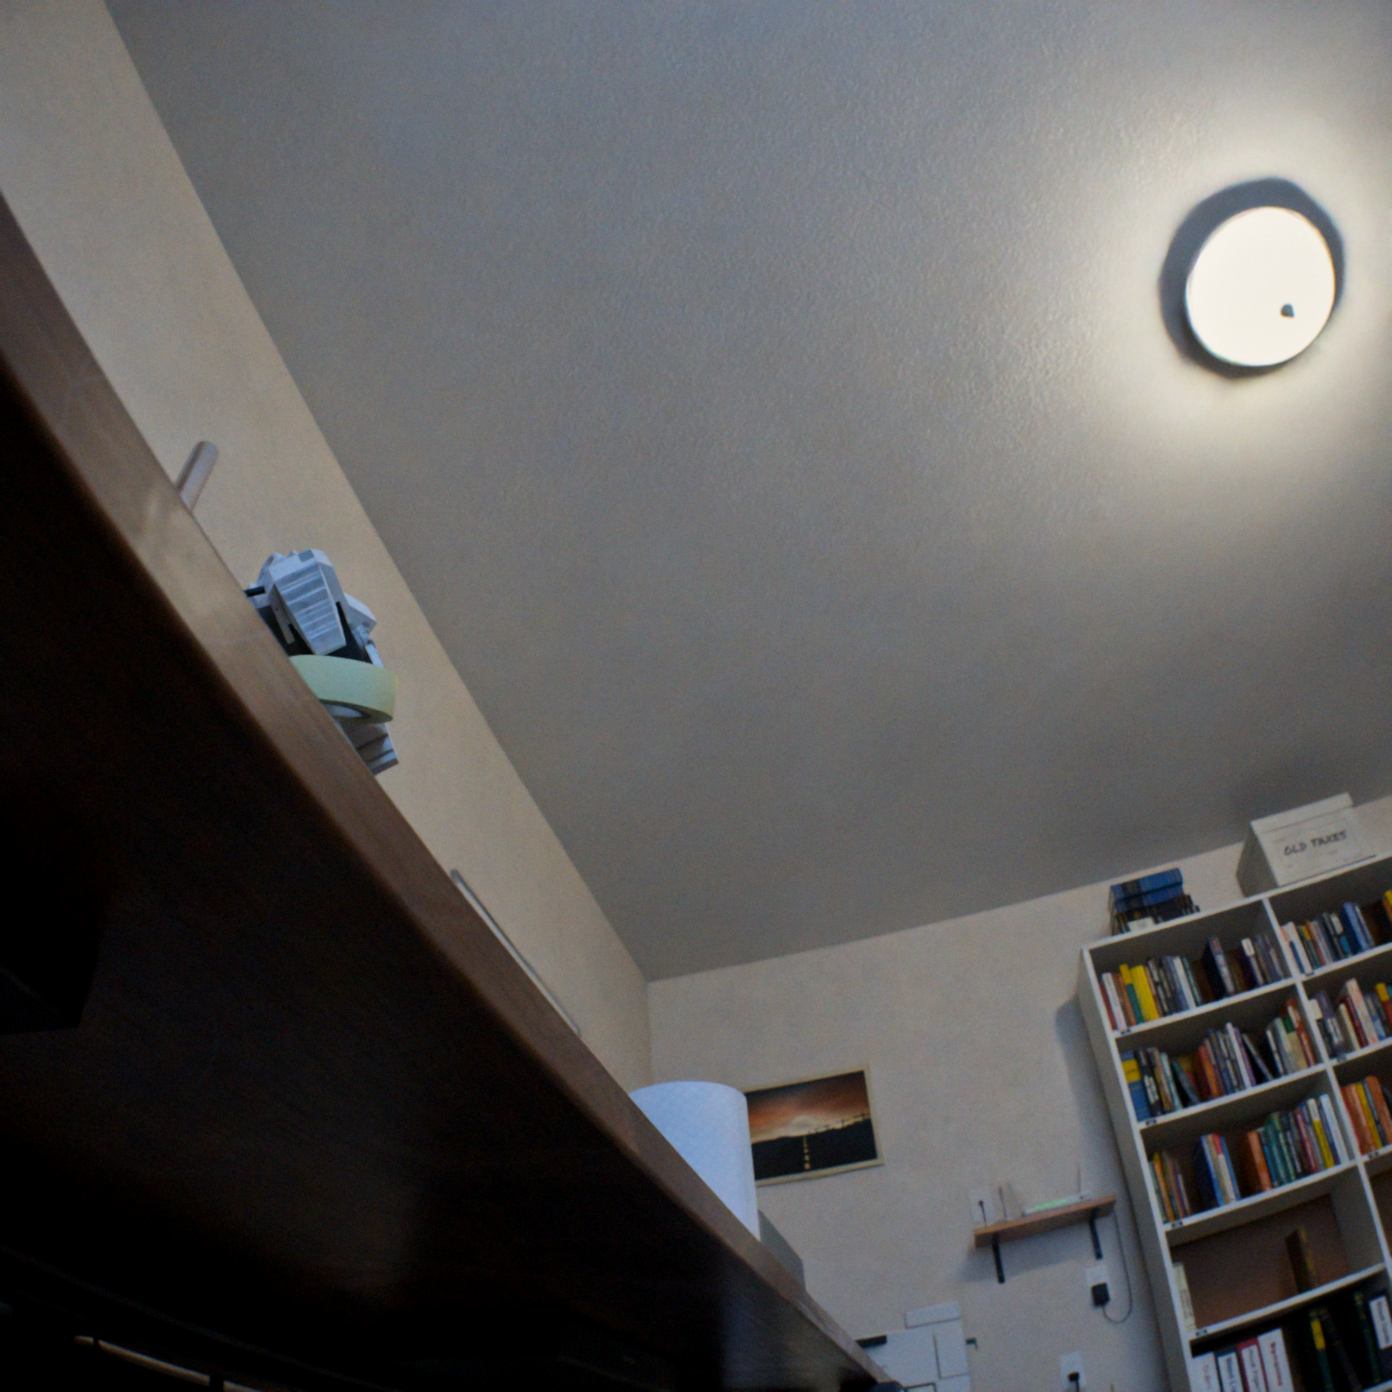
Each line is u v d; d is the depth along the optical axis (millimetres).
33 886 224
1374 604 2573
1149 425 2145
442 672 2478
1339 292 1875
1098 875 3441
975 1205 2851
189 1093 312
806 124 1660
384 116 1593
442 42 1505
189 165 1603
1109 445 2184
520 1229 426
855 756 2893
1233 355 1920
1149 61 1539
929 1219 2869
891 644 2595
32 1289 475
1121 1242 2628
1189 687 2777
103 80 1342
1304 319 1796
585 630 2505
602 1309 569
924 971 3455
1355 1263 2240
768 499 2262
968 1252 2760
